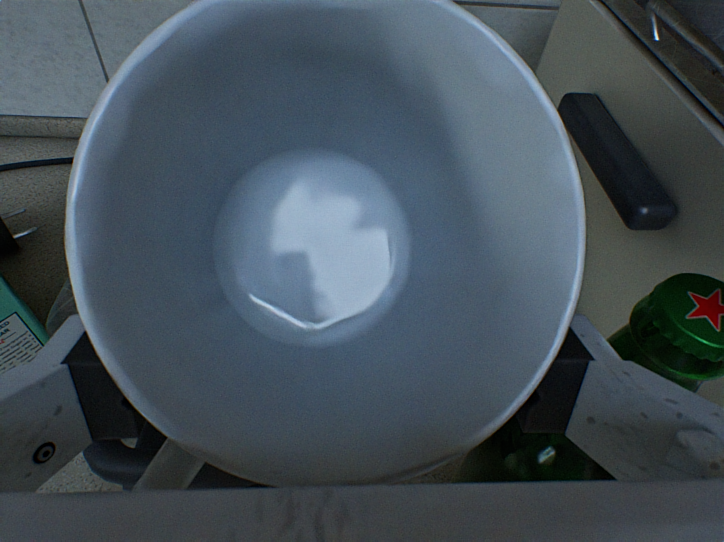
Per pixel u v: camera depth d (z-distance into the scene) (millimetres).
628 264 272
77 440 85
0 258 394
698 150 223
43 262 394
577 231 83
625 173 248
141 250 90
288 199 157
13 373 77
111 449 214
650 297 125
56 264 394
